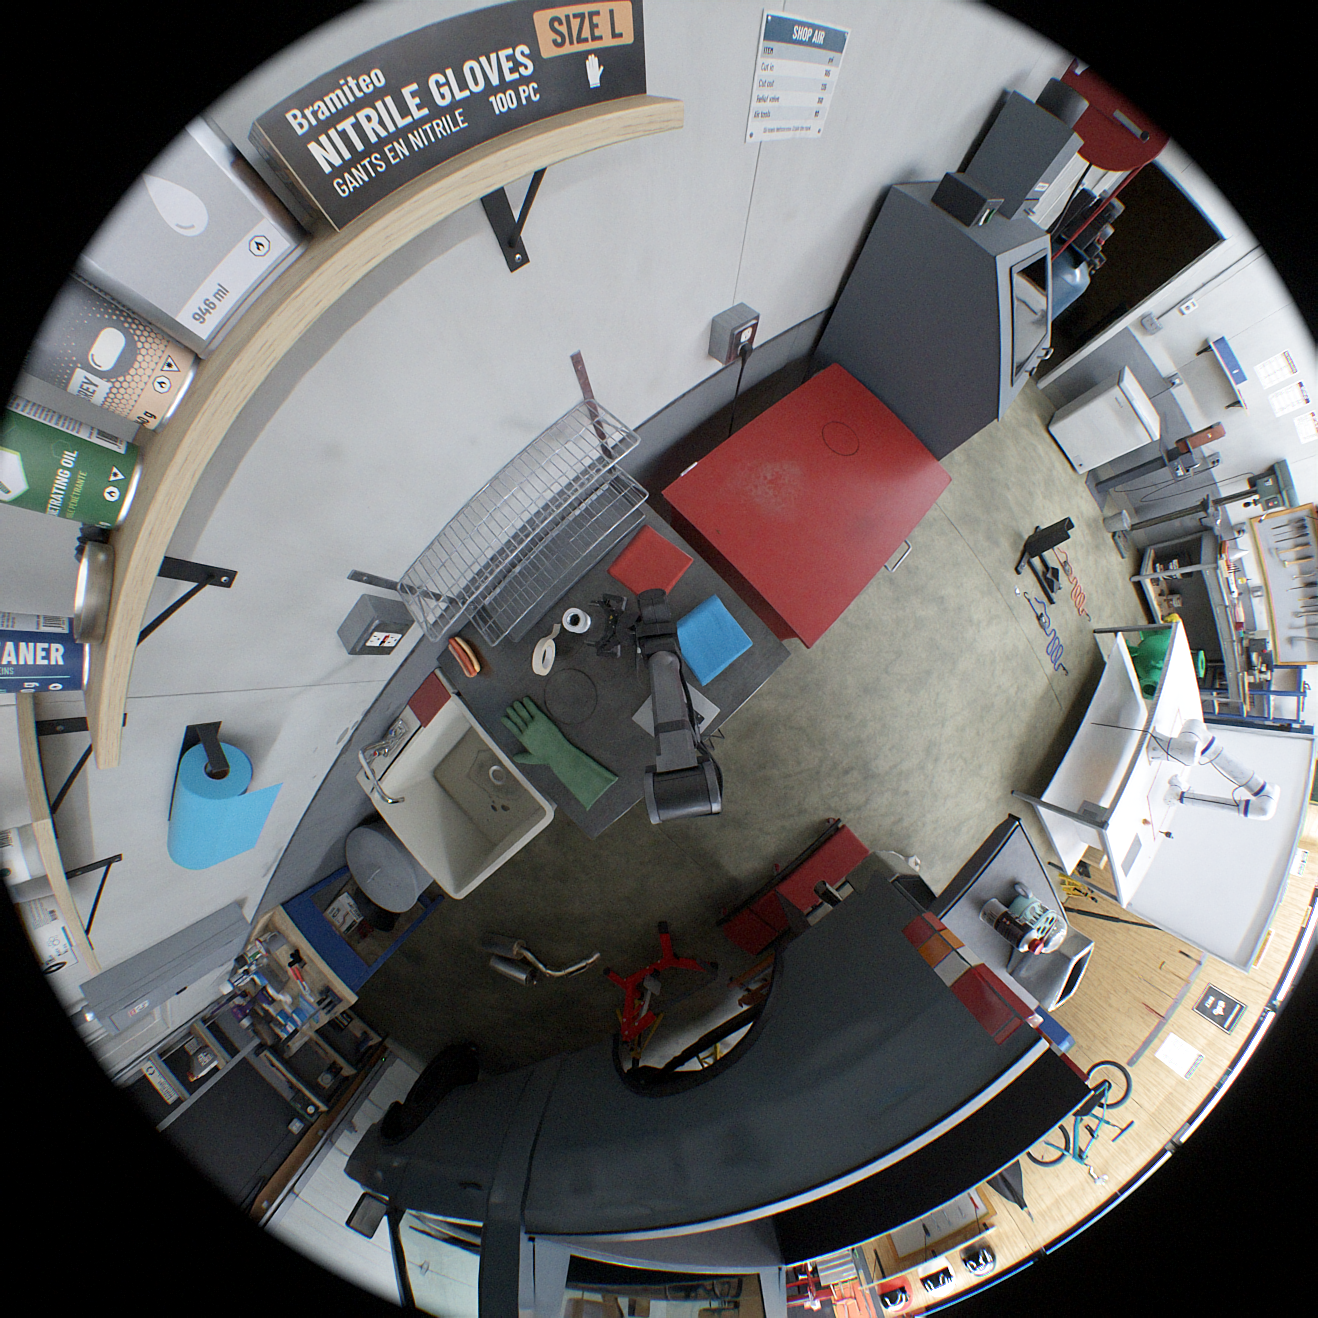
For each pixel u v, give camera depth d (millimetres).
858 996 624
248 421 143
